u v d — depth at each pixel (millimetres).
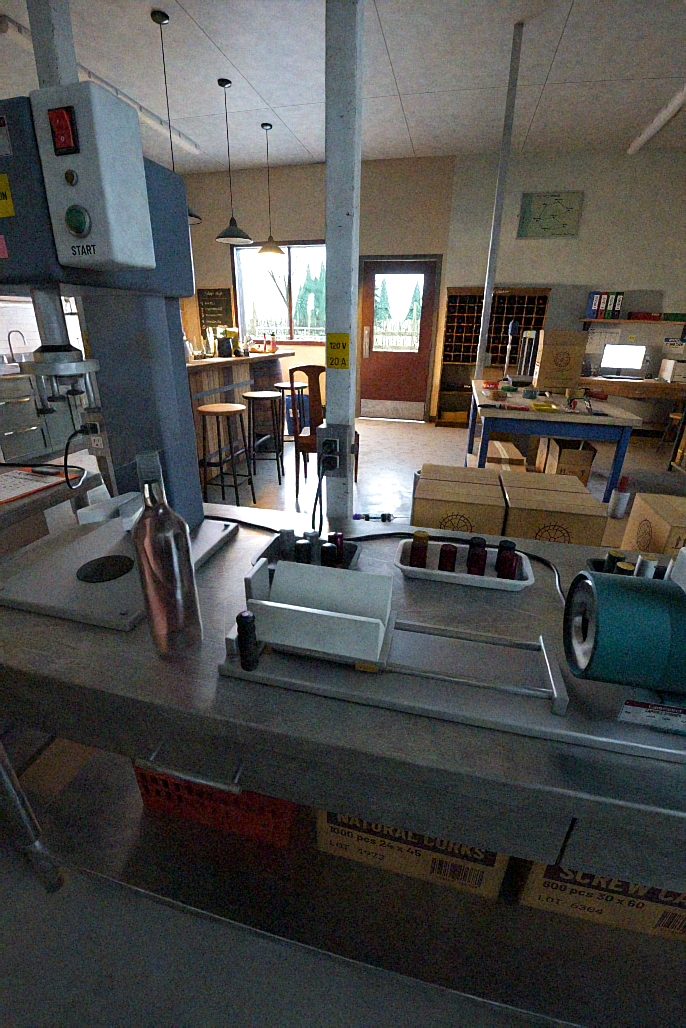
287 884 870
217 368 3642
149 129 4411
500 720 517
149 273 693
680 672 458
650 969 741
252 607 575
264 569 637
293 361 6407
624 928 795
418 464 4322
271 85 3587
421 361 5975
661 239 4848
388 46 3043
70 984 850
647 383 4833
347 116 792
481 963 755
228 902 838
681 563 497
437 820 544
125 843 932
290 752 529
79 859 898
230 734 544
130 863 896
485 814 520
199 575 843
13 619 704
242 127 4384
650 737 493
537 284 5317
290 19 2770
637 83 3366
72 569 816
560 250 5126
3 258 544
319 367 2947
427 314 5733
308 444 3292
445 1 2577
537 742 508
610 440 2291
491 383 3065
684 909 739
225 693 572
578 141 4513
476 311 5584
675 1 2457
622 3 2510
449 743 507
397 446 4965
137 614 698
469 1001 719
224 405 3014
